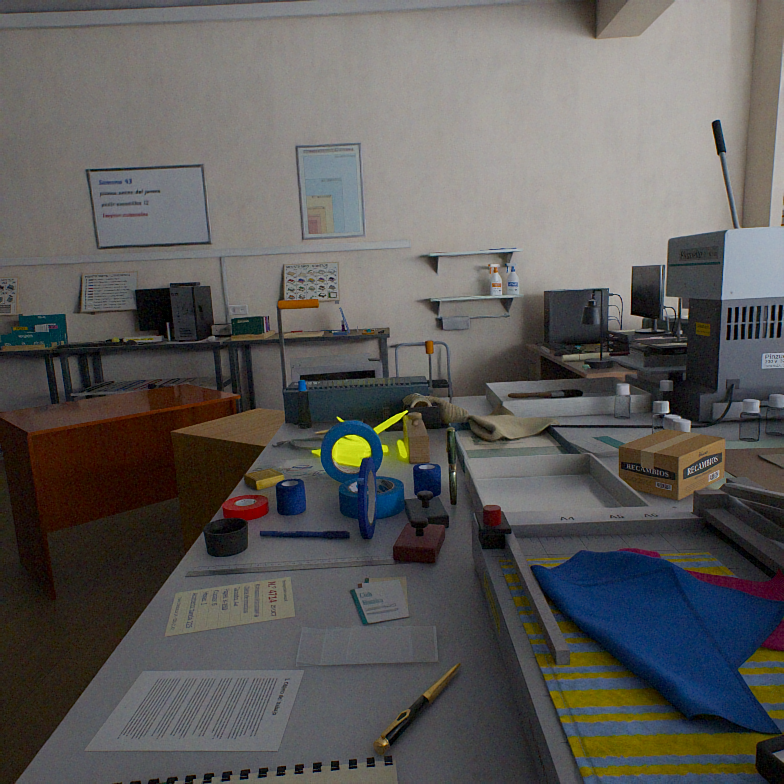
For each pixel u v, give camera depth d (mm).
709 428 1506
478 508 1017
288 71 4755
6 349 4590
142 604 2640
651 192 4895
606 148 4839
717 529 767
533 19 4680
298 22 4694
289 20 4692
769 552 660
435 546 870
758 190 4703
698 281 1591
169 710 596
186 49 4734
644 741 445
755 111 4708
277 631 720
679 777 414
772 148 4520
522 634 584
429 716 570
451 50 4721
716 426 1521
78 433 2744
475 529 816
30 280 5052
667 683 481
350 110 4801
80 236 4987
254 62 4746
